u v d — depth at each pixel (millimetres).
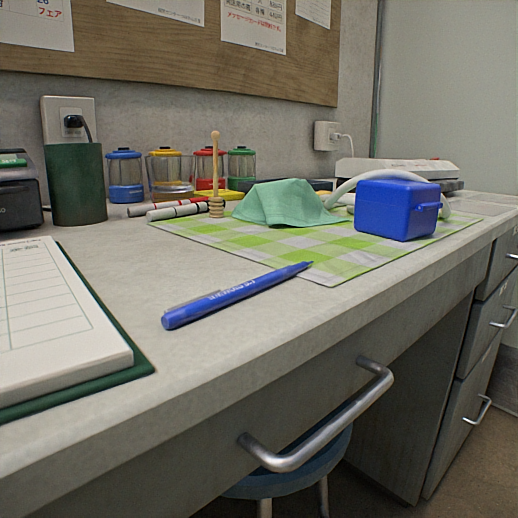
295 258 297
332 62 994
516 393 1022
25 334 150
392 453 753
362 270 268
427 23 1030
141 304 211
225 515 761
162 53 656
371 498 798
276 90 875
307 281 250
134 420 126
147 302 214
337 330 212
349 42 1051
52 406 121
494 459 890
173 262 289
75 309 177
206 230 394
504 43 887
